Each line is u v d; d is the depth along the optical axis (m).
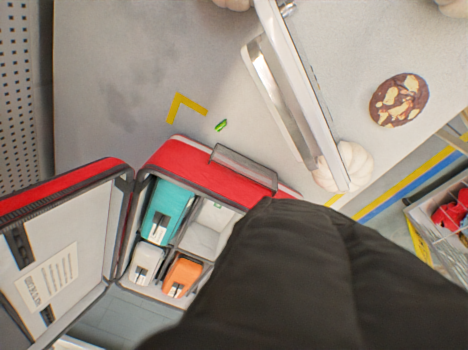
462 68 0.299
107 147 0.488
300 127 0.273
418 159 1.300
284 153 0.429
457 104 0.328
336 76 0.334
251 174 0.417
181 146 0.378
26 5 0.330
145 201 0.421
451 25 0.273
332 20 0.293
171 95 0.394
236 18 0.310
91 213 0.335
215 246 0.543
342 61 0.321
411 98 0.319
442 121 0.347
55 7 0.333
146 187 0.372
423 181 1.382
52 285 0.361
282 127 0.280
